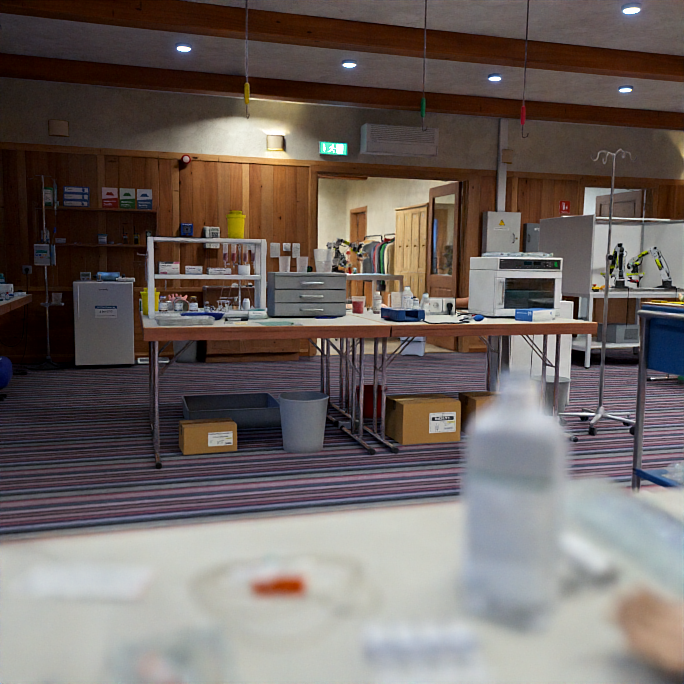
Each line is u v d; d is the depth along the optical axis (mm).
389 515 974
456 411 4442
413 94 7391
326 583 766
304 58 6283
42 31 5692
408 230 10535
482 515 672
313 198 8202
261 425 4747
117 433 4541
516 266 4552
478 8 5010
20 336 7510
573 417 5218
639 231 8855
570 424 4987
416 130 8223
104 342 7170
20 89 7268
